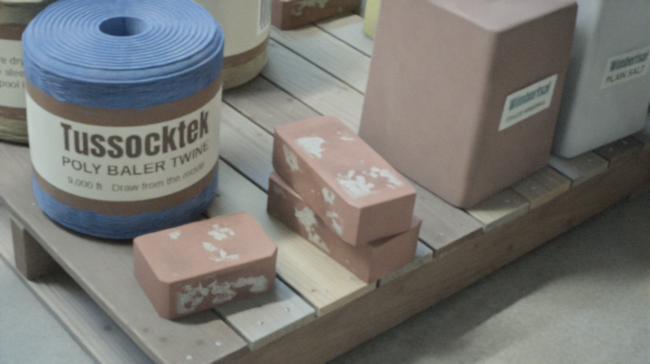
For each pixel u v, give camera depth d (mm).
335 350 1287
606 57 1395
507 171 1389
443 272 1351
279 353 1210
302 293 1228
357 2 1830
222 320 1199
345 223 1194
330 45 1723
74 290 1375
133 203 1244
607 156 1504
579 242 1536
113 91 1141
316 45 1720
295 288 1236
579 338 1370
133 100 1151
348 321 1268
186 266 1166
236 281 1189
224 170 1417
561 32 1299
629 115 1518
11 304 1372
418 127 1365
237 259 1179
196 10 1258
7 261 1422
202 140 1246
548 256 1505
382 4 1324
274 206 1327
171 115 1182
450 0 1255
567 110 1441
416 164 1396
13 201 1344
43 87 1174
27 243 1345
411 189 1202
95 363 1293
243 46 1540
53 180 1255
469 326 1379
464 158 1323
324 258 1280
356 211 1175
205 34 1204
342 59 1685
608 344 1363
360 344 1343
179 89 1167
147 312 1190
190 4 1267
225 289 1189
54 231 1298
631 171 1569
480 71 1243
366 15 1738
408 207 1208
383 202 1182
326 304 1215
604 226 1573
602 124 1486
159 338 1158
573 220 1525
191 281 1157
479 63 1239
